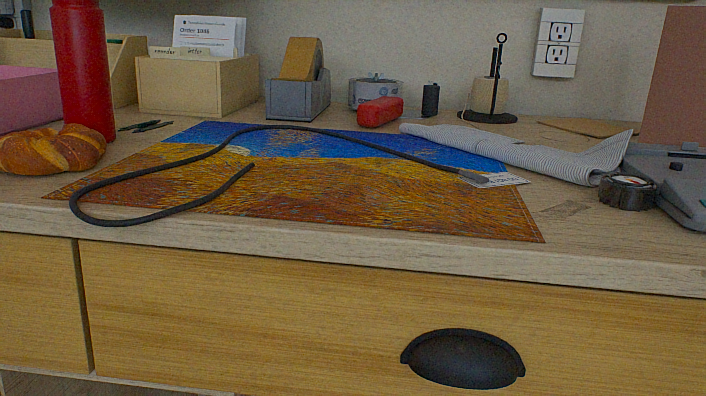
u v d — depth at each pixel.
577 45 0.936
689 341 0.418
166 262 0.454
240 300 0.457
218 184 0.511
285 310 0.454
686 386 0.430
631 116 0.987
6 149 0.501
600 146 0.649
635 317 0.417
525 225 0.445
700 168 0.565
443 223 0.441
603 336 0.425
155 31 1.045
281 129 0.763
